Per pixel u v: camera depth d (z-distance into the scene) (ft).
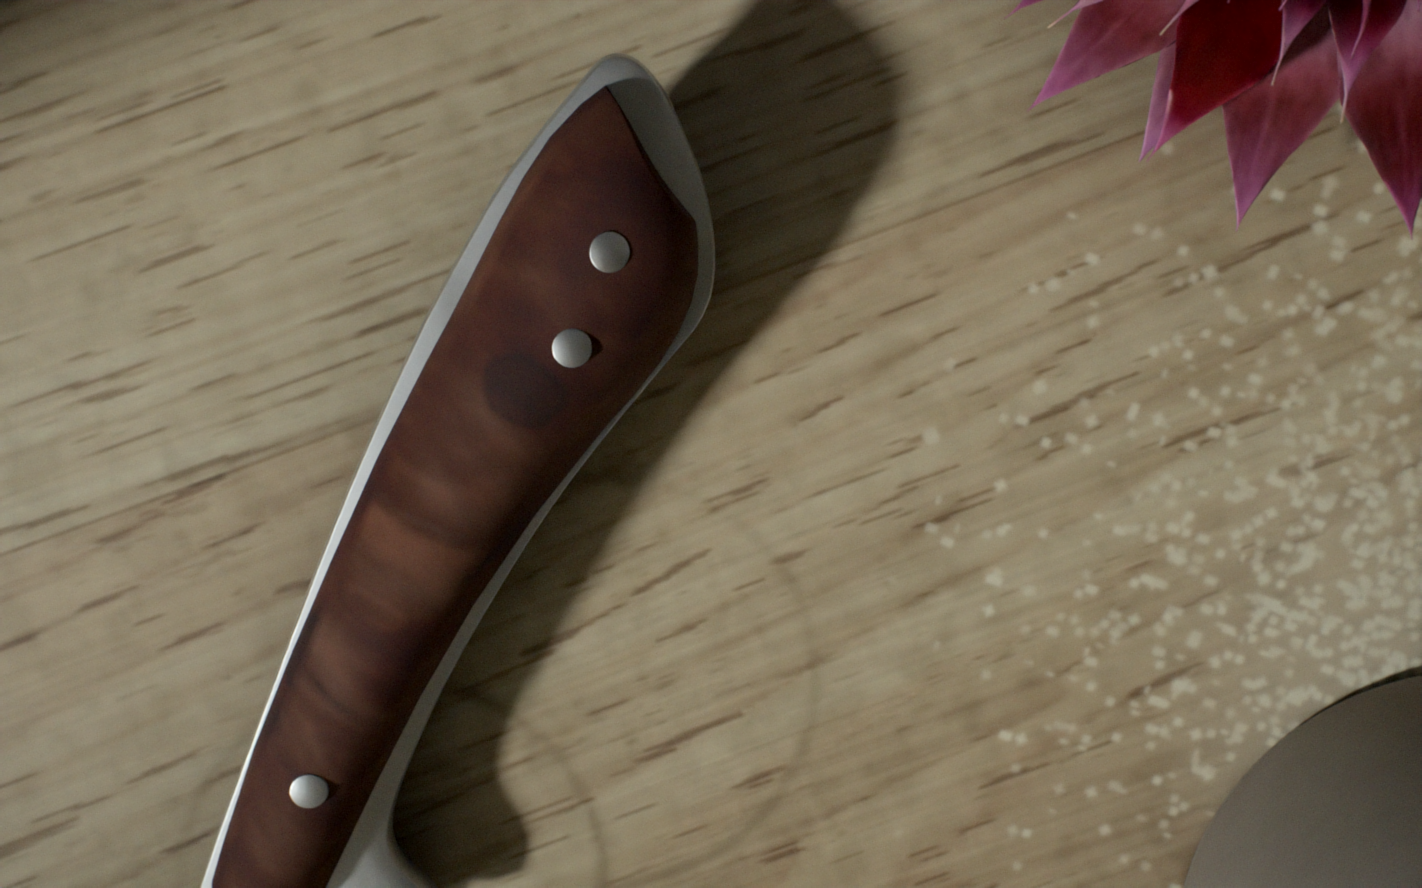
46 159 0.539
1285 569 0.589
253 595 0.573
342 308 0.554
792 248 0.558
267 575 0.572
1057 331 0.569
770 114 0.548
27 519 0.564
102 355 0.553
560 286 0.485
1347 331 0.575
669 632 0.584
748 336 0.564
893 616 0.588
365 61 0.538
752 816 0.601
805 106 0.548
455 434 0.499
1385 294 0.573
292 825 0.531
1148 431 0.578
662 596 0.581
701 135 0.549
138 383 0.556
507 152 0.546
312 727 0.522
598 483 0.572
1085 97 0.553
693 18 0.541
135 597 0.571
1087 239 0.563
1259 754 0.606
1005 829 0.607
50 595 0.569
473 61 0.540
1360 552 0.589
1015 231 0.561
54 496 0.562
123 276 0.548
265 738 0.534
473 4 0.536
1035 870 0.611
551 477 0.519
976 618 0.589
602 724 0.590
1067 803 0.606
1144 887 0.615
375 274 0.552
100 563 0.568
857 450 0.574
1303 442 0.582
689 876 0.604
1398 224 0.568
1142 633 0.594
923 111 0.551
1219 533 0.587
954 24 0.546
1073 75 0.510
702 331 0.562
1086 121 0.555
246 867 0.539
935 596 0.587
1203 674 0.598
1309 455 0.581
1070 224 0.562
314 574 0.532
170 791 0.586
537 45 0.540
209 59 0.536
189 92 0.537
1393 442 0.584
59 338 0.551
